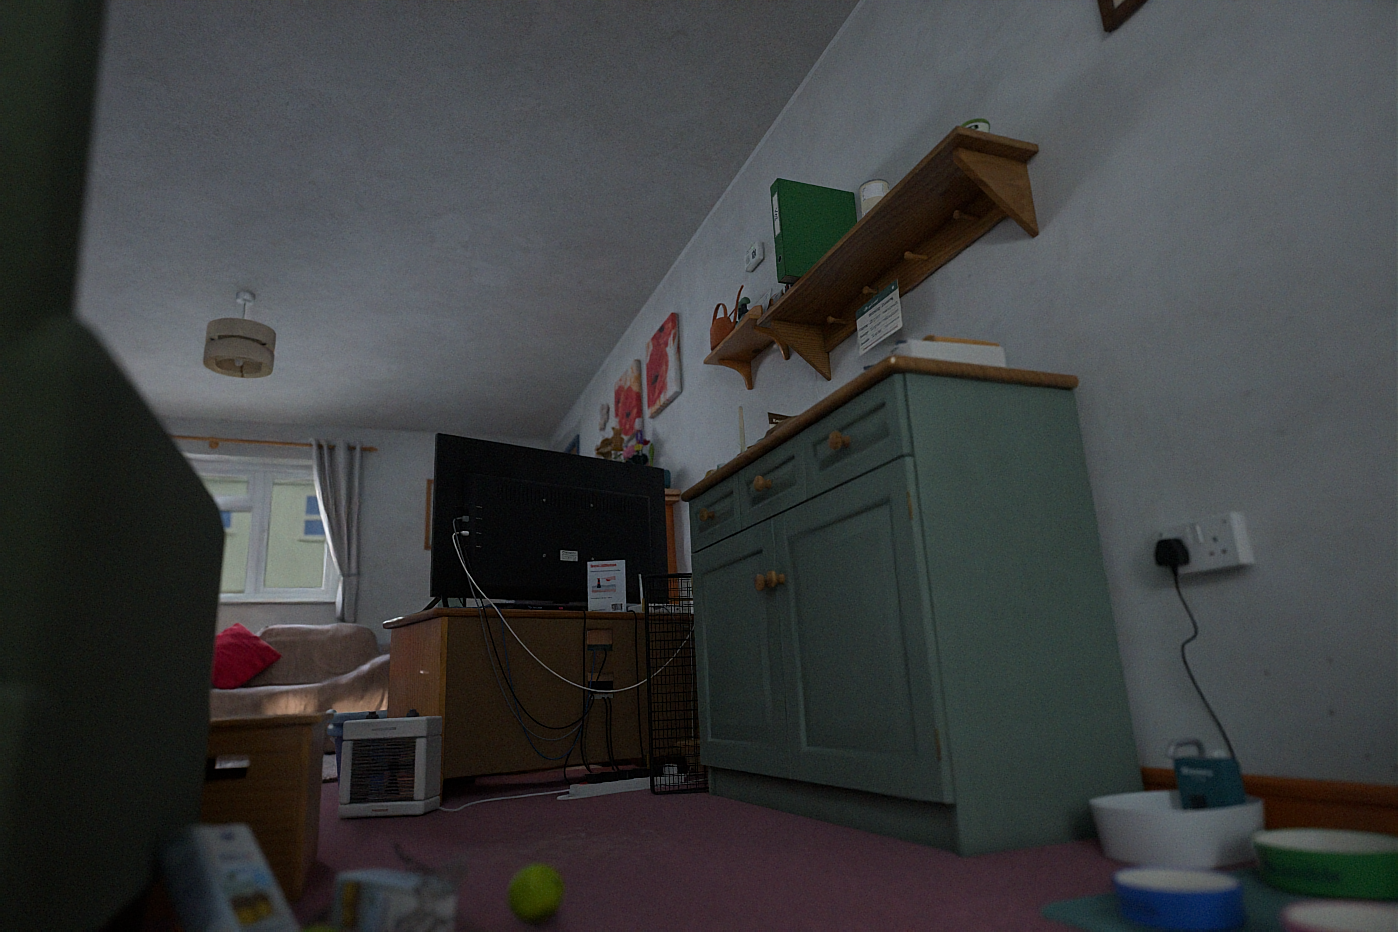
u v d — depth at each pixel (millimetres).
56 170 638
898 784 1462
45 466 603
